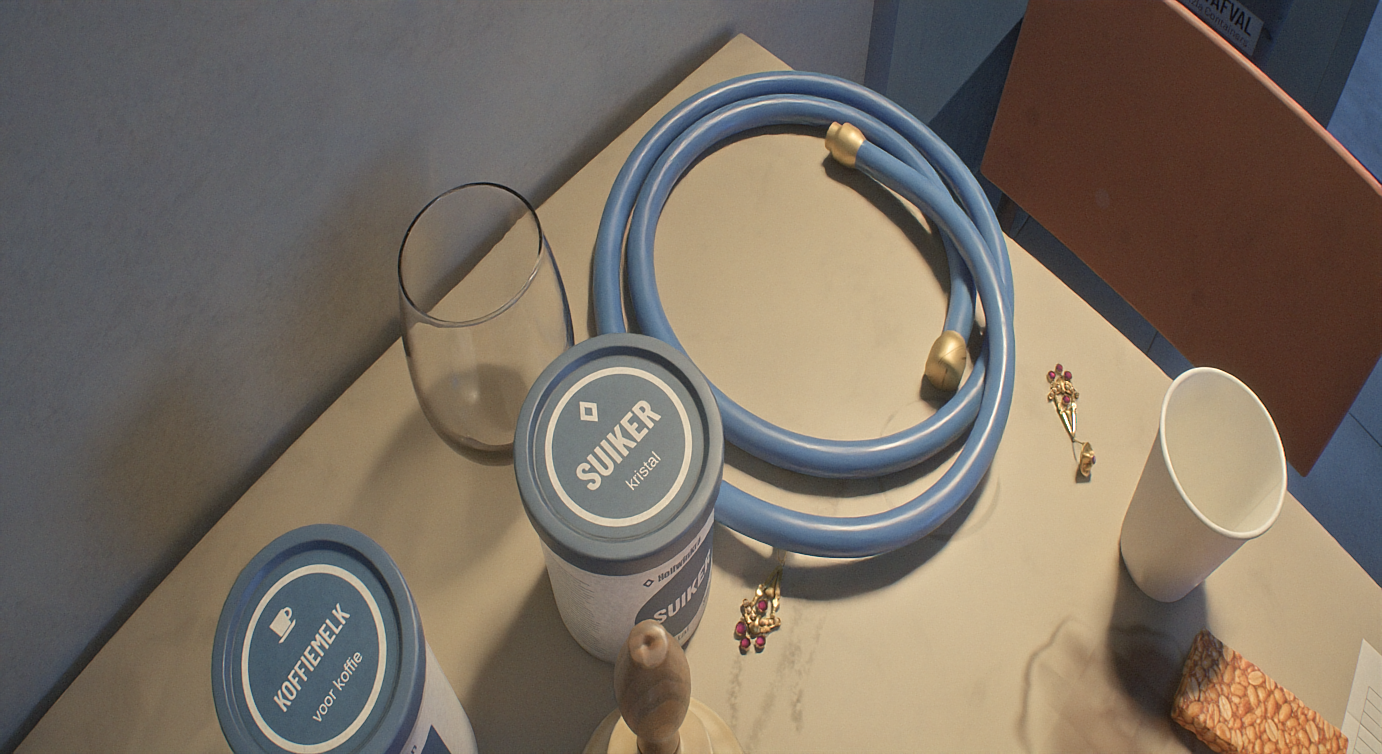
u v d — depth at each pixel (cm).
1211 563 39.0
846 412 49.5
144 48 31.7
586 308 53.0
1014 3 136.2
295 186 42.2
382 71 43.4
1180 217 65.9
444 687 35.0
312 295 46.4
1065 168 73.0
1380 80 188.8
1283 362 62.3
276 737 28.4
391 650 30.3
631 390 38.1
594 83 57.4
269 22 36.5
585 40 54.7
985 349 49.8
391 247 49.8
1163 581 41.8
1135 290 71.8
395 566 31.6
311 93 40.4
